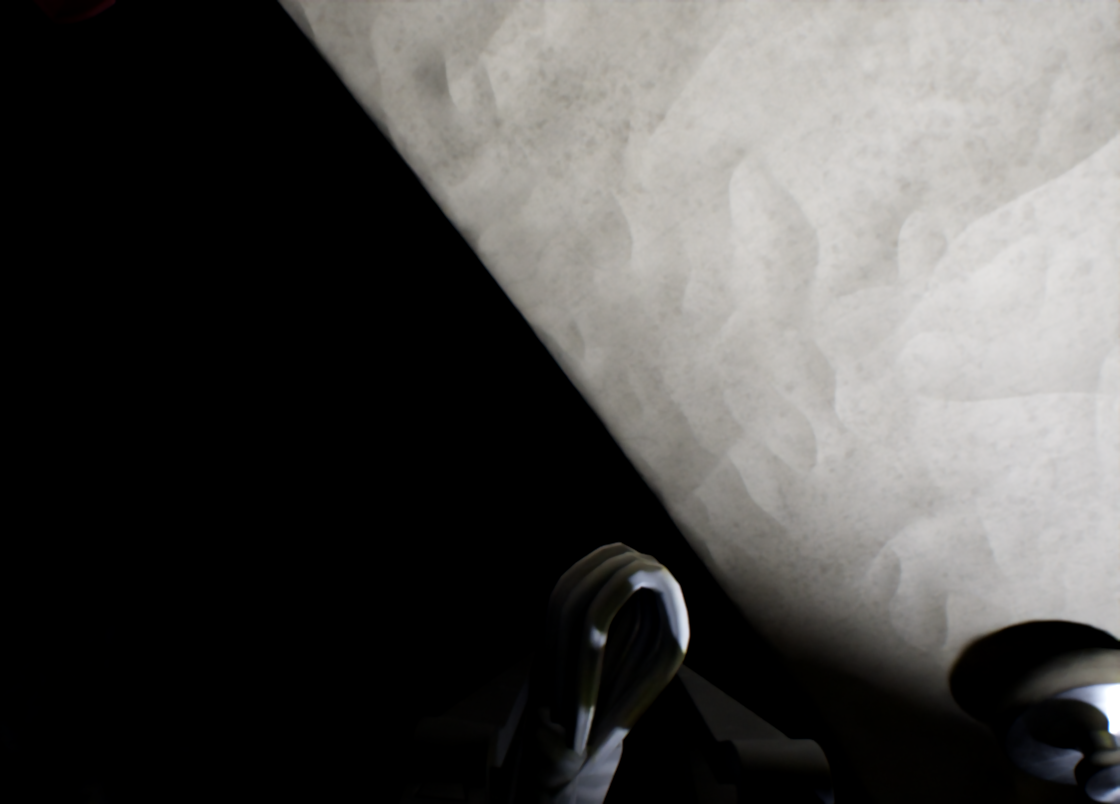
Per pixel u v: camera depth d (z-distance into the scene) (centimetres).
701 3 21.8
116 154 119.0
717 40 22.2
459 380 123.9
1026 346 24.2
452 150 26.7
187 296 130.9
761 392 28.2
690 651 141.9
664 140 24.3
